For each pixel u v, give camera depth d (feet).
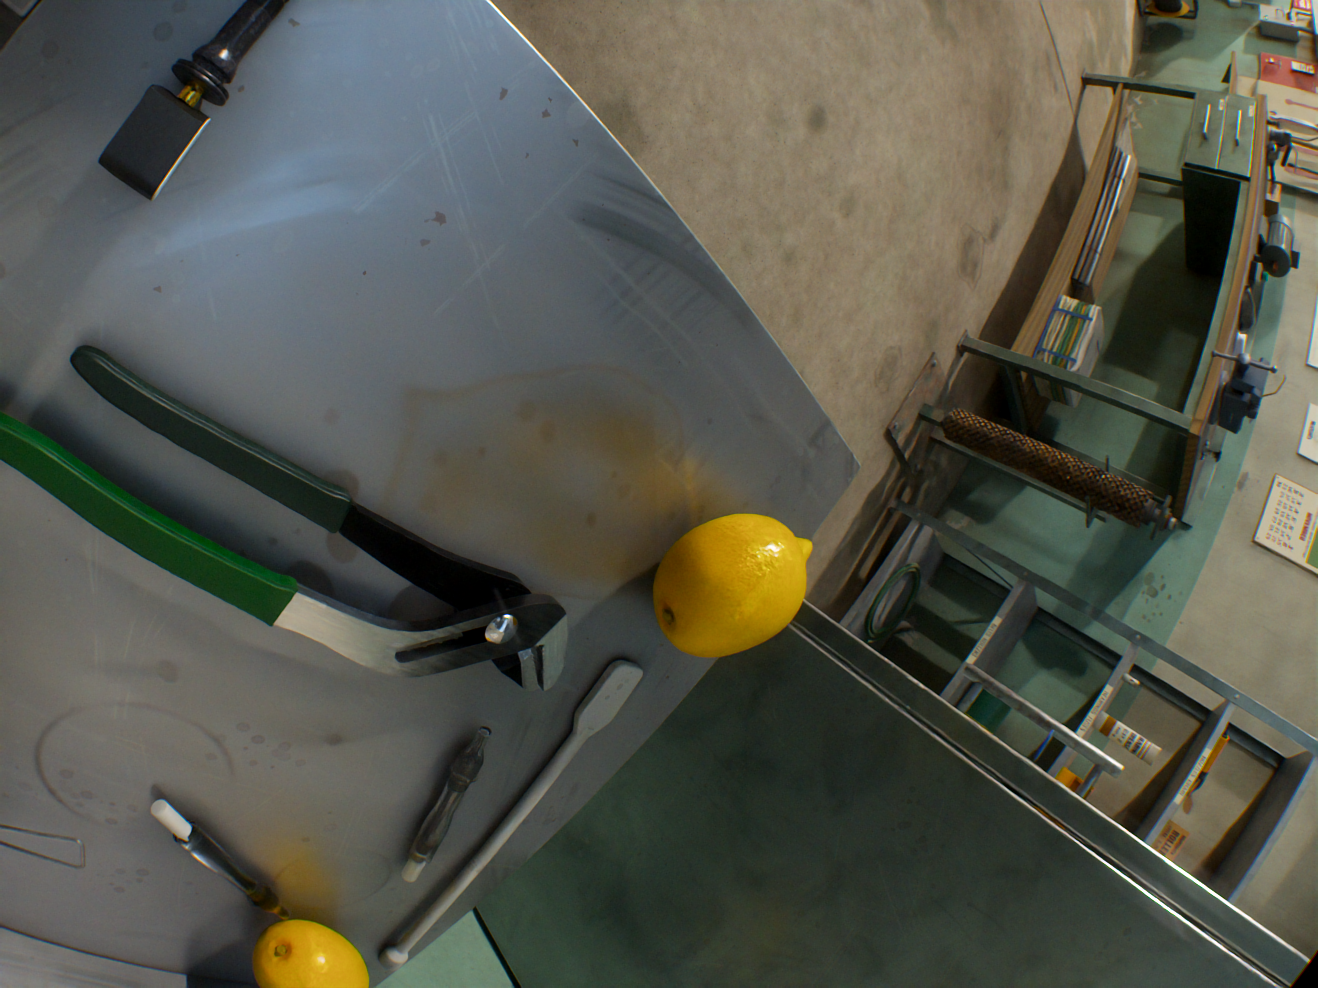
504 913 1.681
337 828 0.907
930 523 6.192
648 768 1.722
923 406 6.301
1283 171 4.857
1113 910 0.695
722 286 0.893
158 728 0.719
